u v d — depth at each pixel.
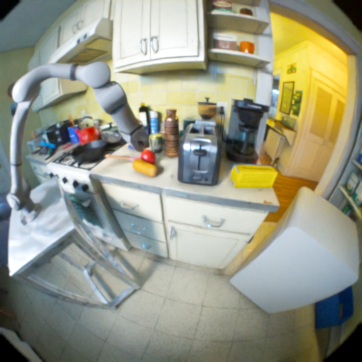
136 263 1.022
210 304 0.712
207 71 0.679
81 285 0.740
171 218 0.625
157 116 0.888
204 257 0.798
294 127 1.752
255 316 0.540
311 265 0.278
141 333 0.499
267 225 1.298
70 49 0.358
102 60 0.741
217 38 0.446
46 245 0.224
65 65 0.168
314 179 1.931
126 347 0.366
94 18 0.303
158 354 0.350
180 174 0.474
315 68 0.853
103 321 0.521
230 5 0.270
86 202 0.649
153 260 1.059
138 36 0.397
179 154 0.438
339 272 0.143
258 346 0.287
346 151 0.499
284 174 2.154
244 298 0.704
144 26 0.358
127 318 0.592
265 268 0.510
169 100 0.859
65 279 0.732
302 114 1.448
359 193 0.357
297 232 0.341
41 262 0.203
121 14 0.304
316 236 0.282
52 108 1.152
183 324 0.584
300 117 1.518
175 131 0.615
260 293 0.570
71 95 0.985
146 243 0.901
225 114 0.810
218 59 0.580
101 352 0.260
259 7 0.239
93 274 0.862
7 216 0.628
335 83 0.738
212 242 0.660
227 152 0.668
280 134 2.231
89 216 0.785
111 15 0.313
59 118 1.217
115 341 0.392
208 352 0.353
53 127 0.920
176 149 0.673
